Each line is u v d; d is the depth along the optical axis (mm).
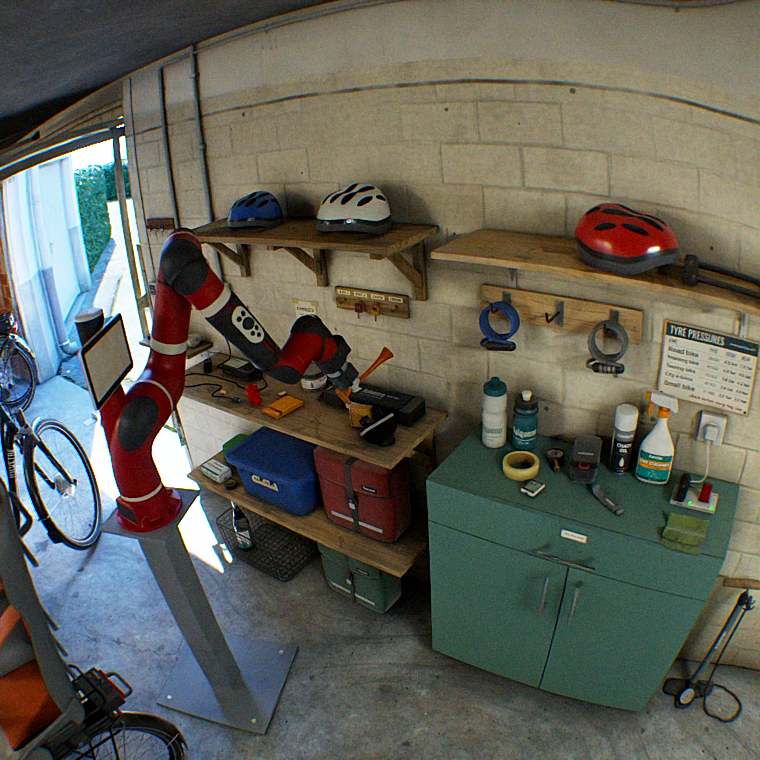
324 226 1580
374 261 1879
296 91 1752
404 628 2206
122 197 2597
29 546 2711
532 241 1450
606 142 1273
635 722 1533
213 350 2624
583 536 1388
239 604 2382
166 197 2381
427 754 1632
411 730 1744
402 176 1679
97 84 2162
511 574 1599
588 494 1493
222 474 2489
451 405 1943
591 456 1521
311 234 1718
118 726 1127
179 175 2270
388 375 2053
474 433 1826
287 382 1536
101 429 3878
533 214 1492
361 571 2197
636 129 1202
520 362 1716
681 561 1229
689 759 1277
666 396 1382
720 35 890
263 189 2027
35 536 2797
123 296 6896
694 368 1372
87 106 2507
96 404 1299
